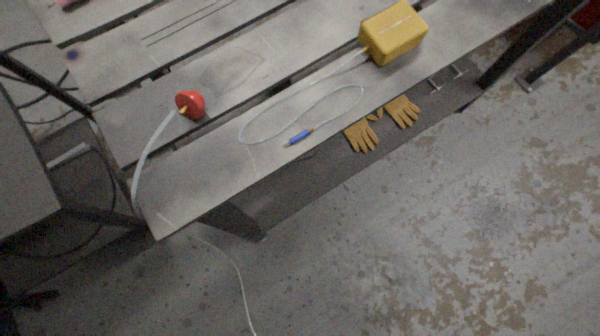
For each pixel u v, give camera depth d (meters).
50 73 1.554
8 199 0.761
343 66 0.537
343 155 1.217
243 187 0.480
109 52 0.544
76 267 1.313
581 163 1.426
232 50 0.545
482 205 1.377
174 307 1.270
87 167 1.248
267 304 1.272
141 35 0.554
